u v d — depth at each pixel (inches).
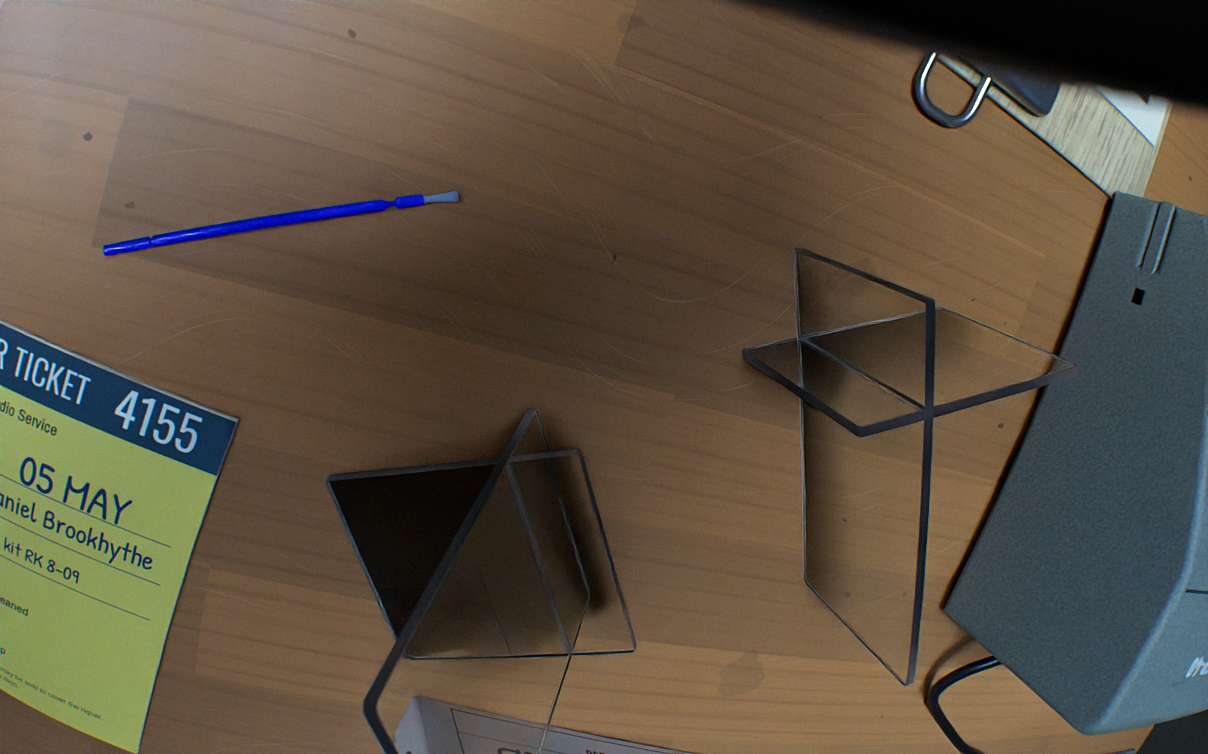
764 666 12.90
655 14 9.39
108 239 8.46
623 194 9.97
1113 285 11.57
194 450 9.38
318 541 10.25
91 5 7.55
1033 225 11.78
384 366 9.82
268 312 9.25
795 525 12.17
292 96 8.60
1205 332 9.81
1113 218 11.75
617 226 10.08
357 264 9.38
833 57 10.14
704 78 9.79
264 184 8.81
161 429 9.19
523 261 9.90
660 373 10.82
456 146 9.28
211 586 10.03
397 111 8.98
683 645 12.30
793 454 11.77
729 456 11.49
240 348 9.28
